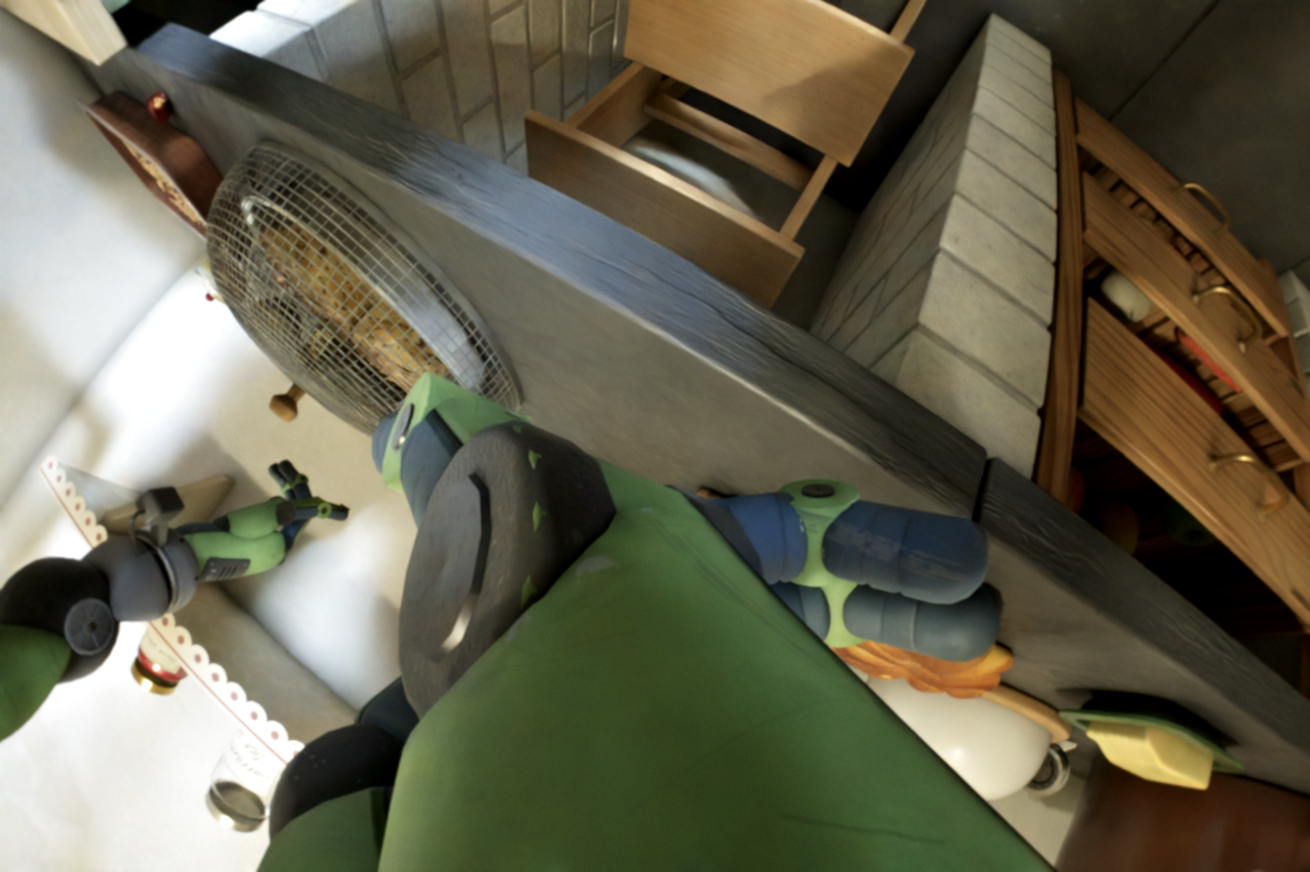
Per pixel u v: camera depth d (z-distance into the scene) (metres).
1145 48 0.464
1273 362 0.406
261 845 0.451
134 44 0.268
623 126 0.785
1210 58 0.412
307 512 0.394
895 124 0.806
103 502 0.470
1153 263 0.407
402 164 0.242
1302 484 0.370
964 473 0.219
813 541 0.079
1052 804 0.601
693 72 0.683
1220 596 0.417
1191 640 0.202
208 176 0.378
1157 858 0.268
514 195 0.242
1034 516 0.217
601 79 0.843
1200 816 0.263
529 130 0.609
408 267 0.312
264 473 0.644
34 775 0.390
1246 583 0.389
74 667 0.173
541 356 0.320
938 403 0.268
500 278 0.261
